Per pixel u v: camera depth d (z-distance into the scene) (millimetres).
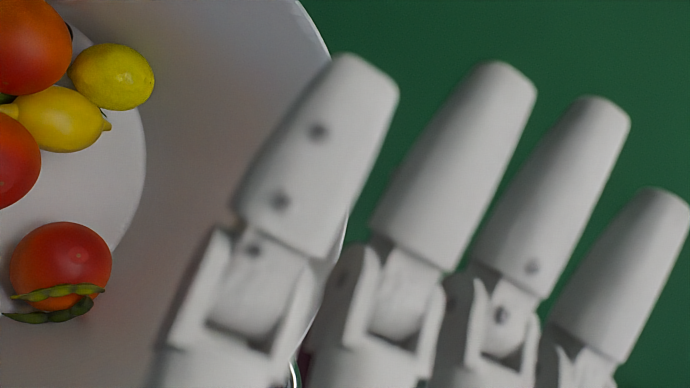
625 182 463
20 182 374
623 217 87
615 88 422
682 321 512
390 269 69
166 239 495
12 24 357
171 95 479
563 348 86
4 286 442
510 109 70
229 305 58
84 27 453
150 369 56
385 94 60
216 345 54
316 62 359
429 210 68
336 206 60
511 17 435
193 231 482
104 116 497
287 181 57
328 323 69
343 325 65
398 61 520
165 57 442
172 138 507
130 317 431
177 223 497
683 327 515
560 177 77
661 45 386
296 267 61
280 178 57
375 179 634
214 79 431
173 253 480
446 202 68
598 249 87
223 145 466
